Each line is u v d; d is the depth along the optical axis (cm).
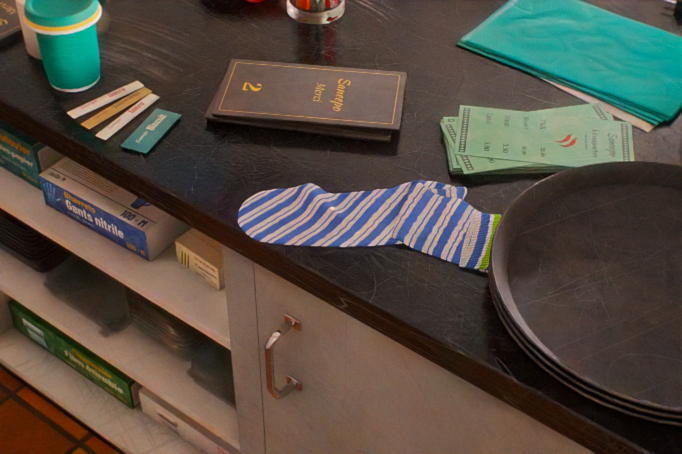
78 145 126.2
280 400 135.9
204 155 124.1
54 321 174.7
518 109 131.7
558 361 95.3
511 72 137.9
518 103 132.6
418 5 150.5
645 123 129.5
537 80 136.5
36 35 129.6
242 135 127.1
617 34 143.9
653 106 131.1
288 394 133.7
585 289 104.8
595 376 96.4
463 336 103.1
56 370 197.6
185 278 149.6
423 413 116.9
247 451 151.2
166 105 131.6
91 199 153.2
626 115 130.7
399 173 121.9
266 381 126.7
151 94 132.7
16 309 199.6
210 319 143.8
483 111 129.1
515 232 110.7
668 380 96.2
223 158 123.7
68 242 155.1
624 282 105.6
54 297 178.4
